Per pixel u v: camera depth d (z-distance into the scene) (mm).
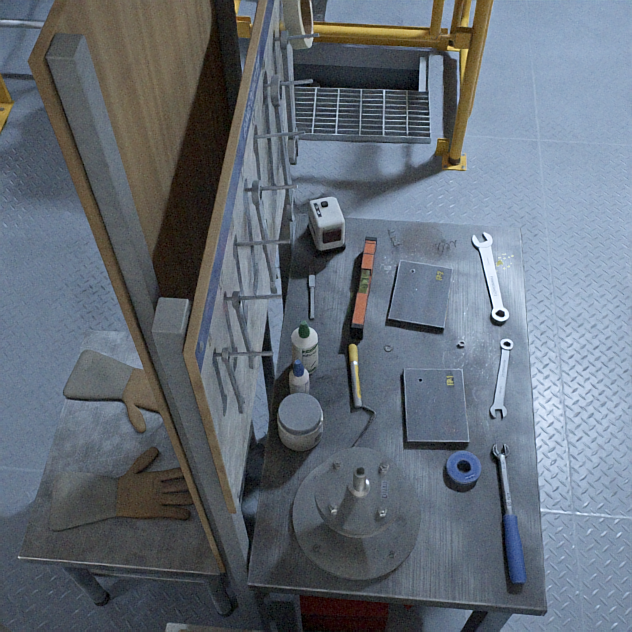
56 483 1765
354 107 3167
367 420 1460
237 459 1053
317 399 1485
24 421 2417
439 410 1457
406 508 1354
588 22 3481
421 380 1499
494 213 2871
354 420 1460
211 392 833
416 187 2944
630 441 2371
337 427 1453
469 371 1517
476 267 1655
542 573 1304
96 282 2707
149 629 2080
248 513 2253
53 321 2620
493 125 3125
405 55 3408
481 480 1394
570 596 2121
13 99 3222
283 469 1408
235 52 1225
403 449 1428
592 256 2760
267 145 1131
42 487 1771
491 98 3212
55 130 638
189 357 740
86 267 2743
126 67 776
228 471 984
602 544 2199
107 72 723
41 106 3198
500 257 1669
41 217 2871
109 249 765
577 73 3294
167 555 1685
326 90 3215
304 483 1380
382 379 1508
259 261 1132
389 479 1263
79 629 2081
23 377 2502
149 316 864
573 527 2226
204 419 847
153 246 918
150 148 878
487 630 1511
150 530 1715
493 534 1341
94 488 1755
